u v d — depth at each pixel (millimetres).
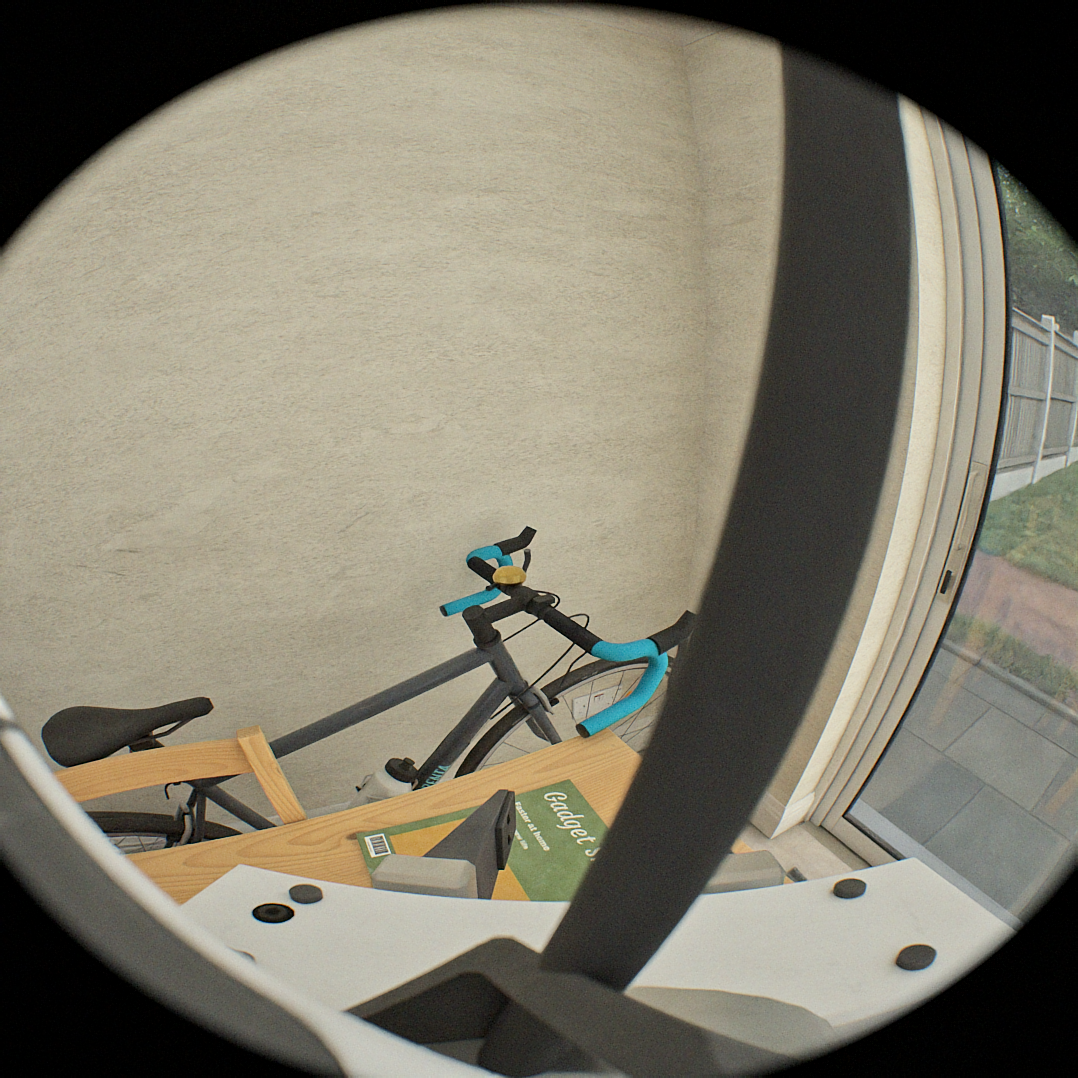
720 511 1263
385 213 764
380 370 899
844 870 1105
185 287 682
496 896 511
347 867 544
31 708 813
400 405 943
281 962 52
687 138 882
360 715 789
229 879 75
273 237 707
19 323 552
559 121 776
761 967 52
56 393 648
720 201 928
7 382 586
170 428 779
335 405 893
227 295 723
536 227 881
